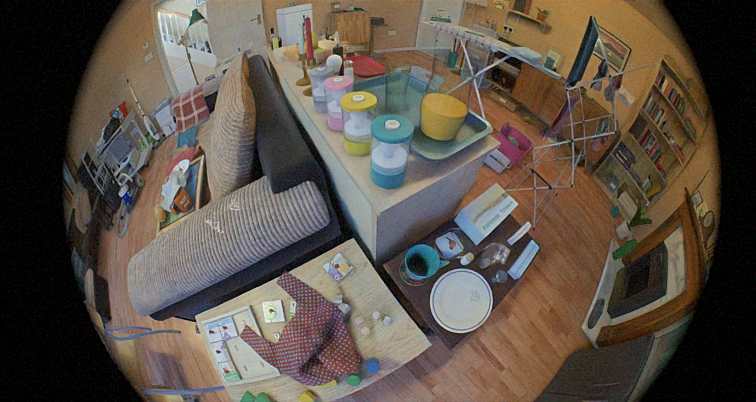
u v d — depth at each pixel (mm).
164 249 334
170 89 1404
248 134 512
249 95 585
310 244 547
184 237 379
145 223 894
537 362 668
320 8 2094
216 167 563
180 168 695
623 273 822
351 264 572
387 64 2867
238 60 869
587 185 1609
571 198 1464
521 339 784
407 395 620
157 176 1228
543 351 707
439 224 814
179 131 937
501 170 1516
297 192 516
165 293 273
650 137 810
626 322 448
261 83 809
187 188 667
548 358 667
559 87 1570
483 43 1135
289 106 897
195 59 2000
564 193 1494
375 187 403
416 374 699
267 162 510
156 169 1282
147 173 1228
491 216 620
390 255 699
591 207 1417
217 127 552
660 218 686
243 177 598
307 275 535
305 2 1895
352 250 599
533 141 1937
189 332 571
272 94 733
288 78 719
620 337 411
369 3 2403
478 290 529
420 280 548
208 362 501
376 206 376
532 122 2224
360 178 414
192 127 1022
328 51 733
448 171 444
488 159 1565
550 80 1623
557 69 1696
